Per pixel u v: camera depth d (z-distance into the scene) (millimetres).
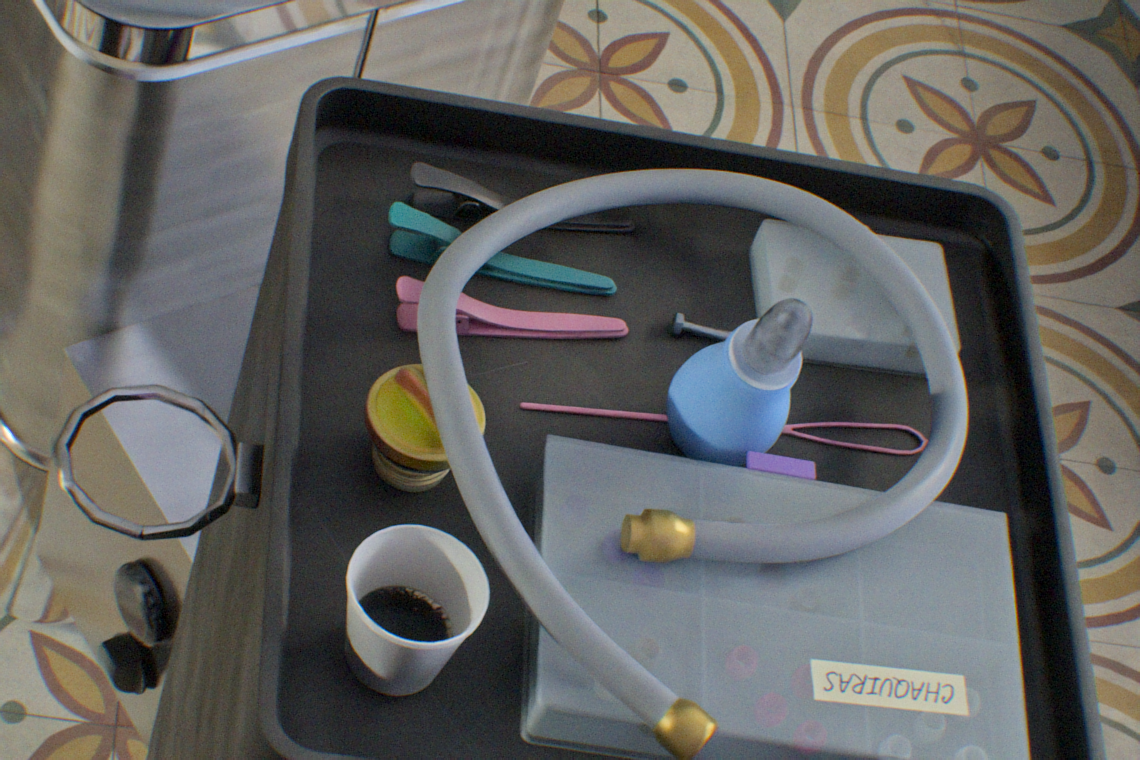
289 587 1091
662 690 1039
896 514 1129
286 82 1601
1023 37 2731
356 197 1236
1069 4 2786
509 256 1228
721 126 2530
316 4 1547
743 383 1119
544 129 1261
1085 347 2466
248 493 1163
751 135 2533
